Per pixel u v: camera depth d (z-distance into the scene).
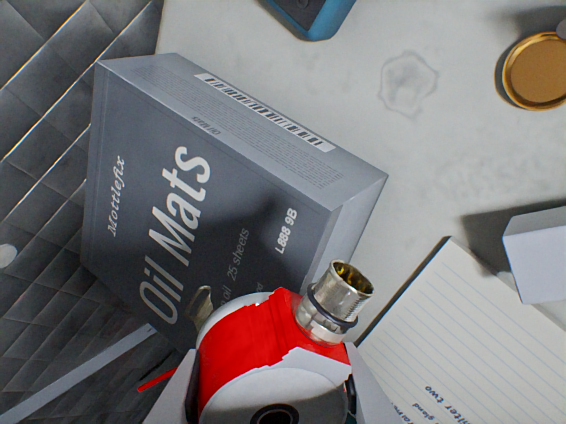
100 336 0.766
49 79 0.442
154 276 0.457
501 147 0.336
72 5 0.419
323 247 0.348
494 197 0.349
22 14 0.390
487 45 0.322
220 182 0.371
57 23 0.417
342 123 0.400
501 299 0.360
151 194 0.423
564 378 0.351
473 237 0.366
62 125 0.481
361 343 0.447
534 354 0.358
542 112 0.315
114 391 0.919
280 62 0.416
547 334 0.348
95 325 0.736
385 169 0.390
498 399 0.385
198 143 0.372
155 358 0.983
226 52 0.445
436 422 0.426
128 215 0.451
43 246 0.555
